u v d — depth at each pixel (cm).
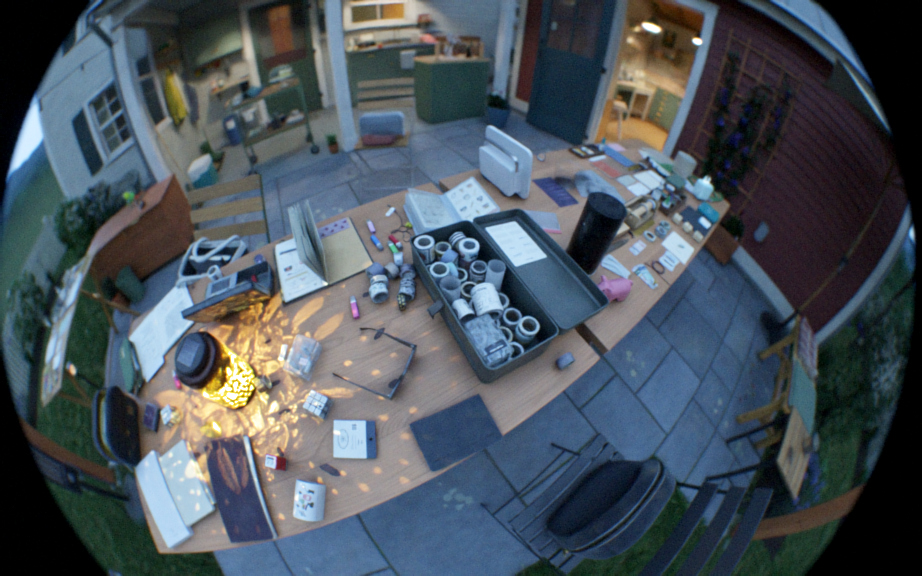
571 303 57.6
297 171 239.6
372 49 301.5
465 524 83.9
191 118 220.8
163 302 56.0
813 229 93.0
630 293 66.3
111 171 177.0
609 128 360.3
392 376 51.8
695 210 96.5
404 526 82.1
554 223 82.1
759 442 81.0
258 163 258.4
